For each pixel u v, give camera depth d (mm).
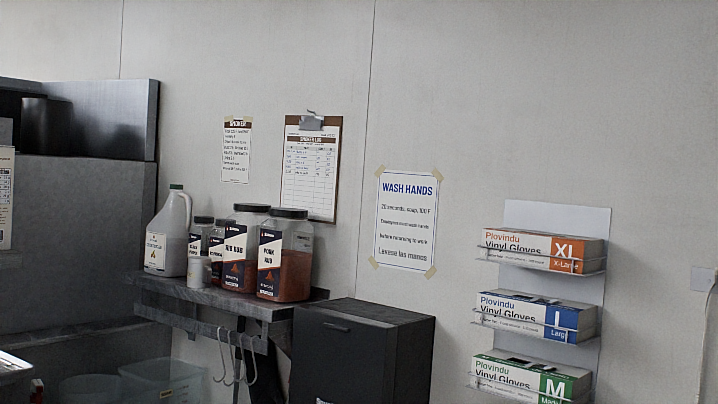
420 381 1798
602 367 1567
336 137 2031
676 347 1472
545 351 1645
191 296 2069
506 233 1570
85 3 2851
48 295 2241
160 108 2548
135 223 2476
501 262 1573
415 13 1872
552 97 1638
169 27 2516
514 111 1697
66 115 2534
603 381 1565
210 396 2379
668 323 1481
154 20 2570
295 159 2130
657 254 1495
